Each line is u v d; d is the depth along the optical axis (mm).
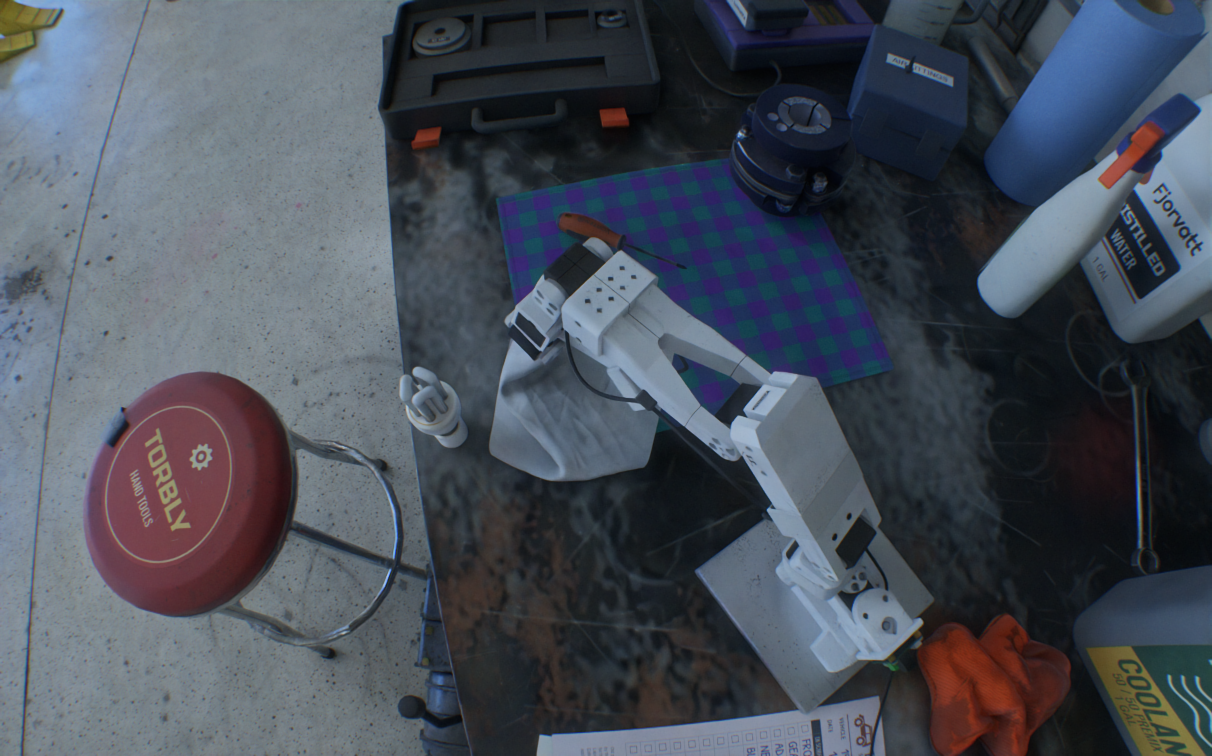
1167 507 532
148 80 2062
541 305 372
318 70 2024
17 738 1152
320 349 1572
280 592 1328
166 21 2227
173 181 1827
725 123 712
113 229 1753
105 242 1732
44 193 1832
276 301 1630
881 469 550
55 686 1204
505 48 722
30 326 1606
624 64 708
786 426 312
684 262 630
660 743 459
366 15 2156
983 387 583
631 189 667
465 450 554
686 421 349
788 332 601
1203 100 458
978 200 679
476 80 717
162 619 1286
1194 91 627
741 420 319
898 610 416
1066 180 630
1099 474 547
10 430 1466
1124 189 442
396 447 1471
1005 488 542
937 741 443
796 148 546
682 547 523
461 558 517
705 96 731
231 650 1269
